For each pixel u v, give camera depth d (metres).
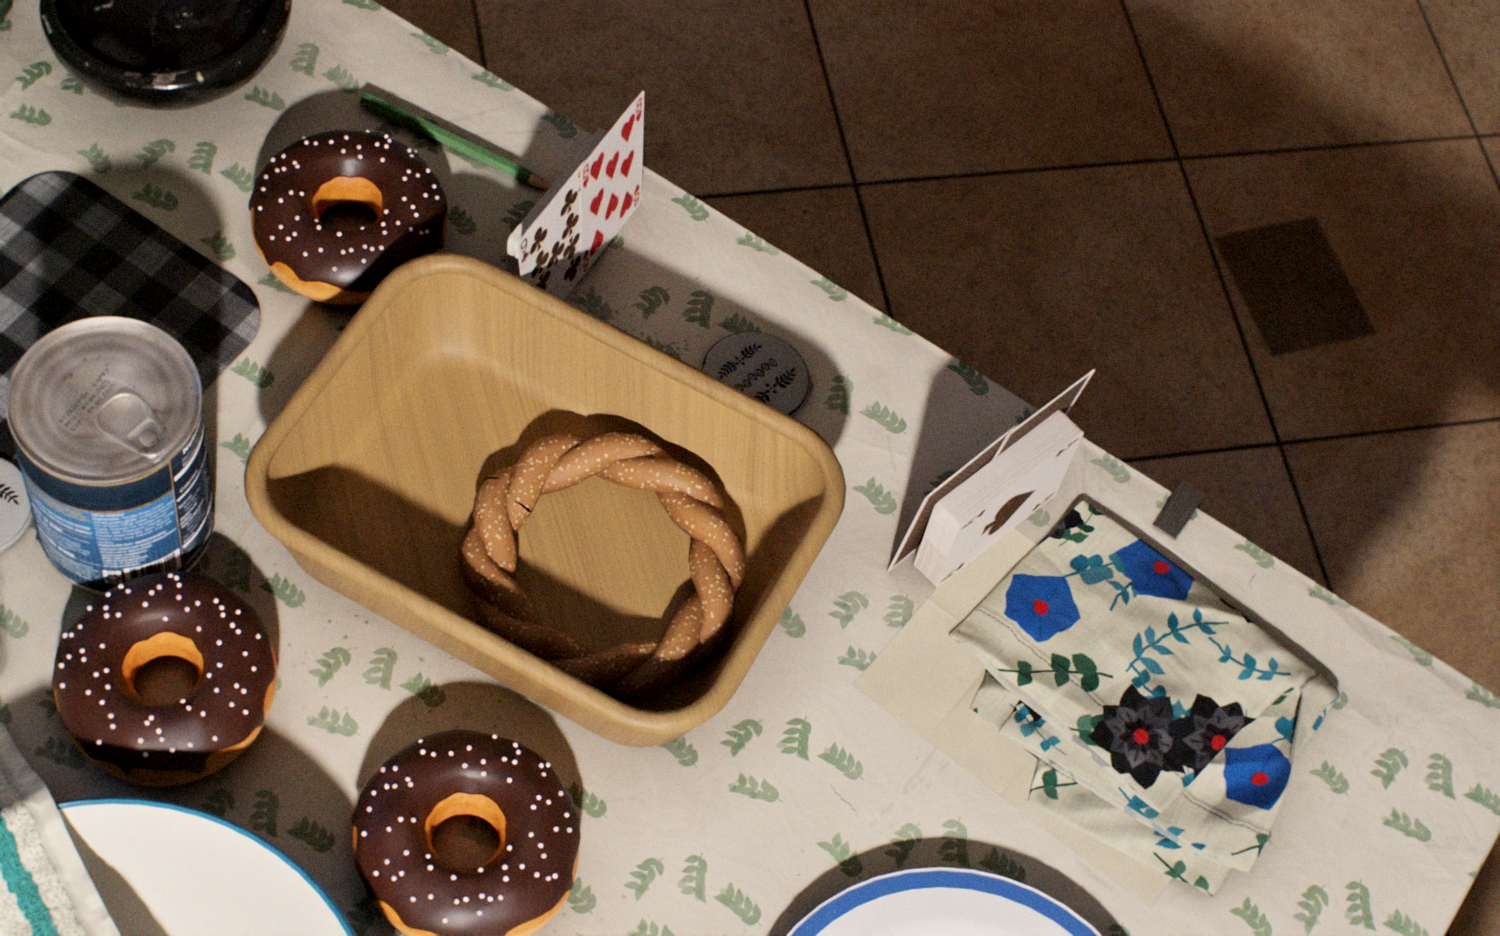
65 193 1.247
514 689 1.126
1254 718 1.160
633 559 1.169
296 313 1.227
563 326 1.175
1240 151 2.352
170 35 1.294
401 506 1.169
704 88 2.310
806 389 1.235
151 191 1.256
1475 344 2.264
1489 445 2.205
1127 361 2.203
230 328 1.216
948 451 1.232
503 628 1.116
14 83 1.282
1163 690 1.165
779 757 1.132
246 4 1.300
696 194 2.242
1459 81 2.440
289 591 1.145
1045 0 2.424
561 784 1.078
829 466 1.142
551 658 1.115
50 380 1.061
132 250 1.233
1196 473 2.149
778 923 1.089
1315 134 2.376
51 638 1.117
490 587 1.125
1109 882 1.119
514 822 1.061
